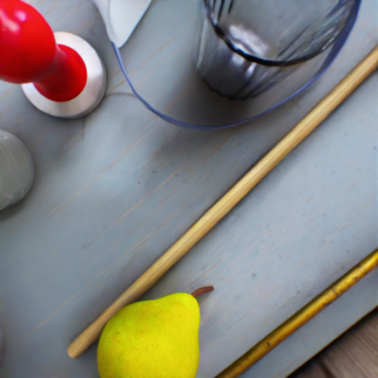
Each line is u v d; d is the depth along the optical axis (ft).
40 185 0.758
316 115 0.730
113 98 0.742
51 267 0.781
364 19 0.745
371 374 0.736
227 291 0.806
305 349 0.832
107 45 0.729
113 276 0.790
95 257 0.783
